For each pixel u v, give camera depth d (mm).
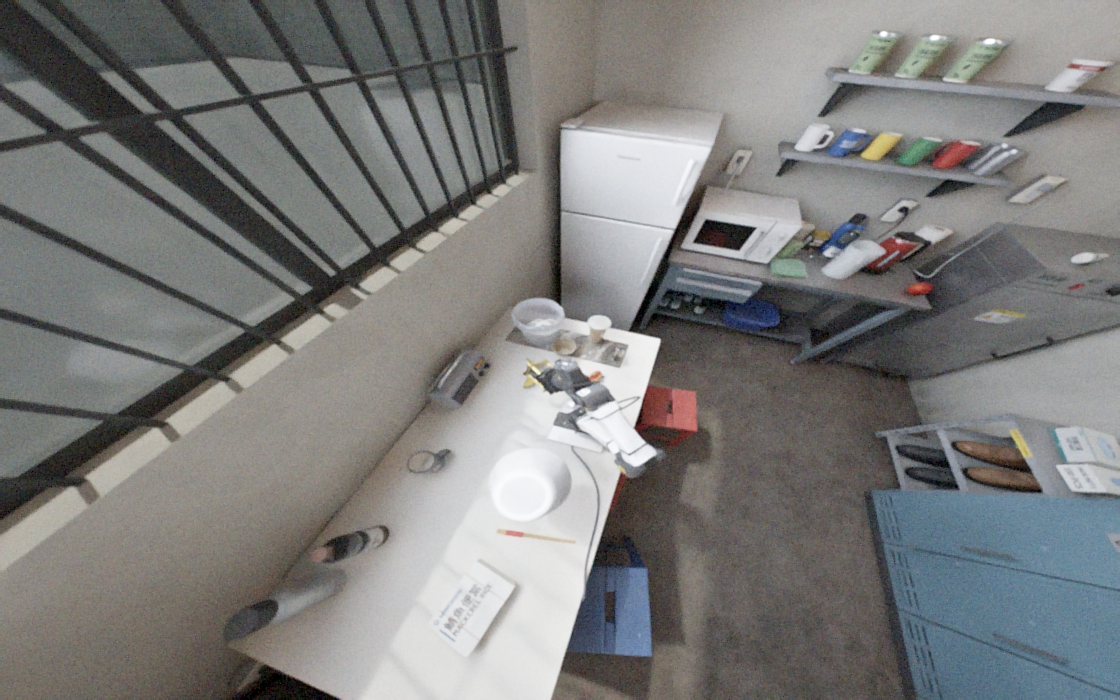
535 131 1000
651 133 1016
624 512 1451
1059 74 898
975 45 881
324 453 701
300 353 552
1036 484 1187
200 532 513
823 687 1105
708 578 1299
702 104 1252
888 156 1212
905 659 1137
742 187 1510
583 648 857
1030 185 1181
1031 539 942
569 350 1212
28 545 349
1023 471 1324
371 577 737
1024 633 883
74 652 420
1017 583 933
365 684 625
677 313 2141
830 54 1032
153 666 529
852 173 1328
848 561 1358
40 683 400
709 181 1527
